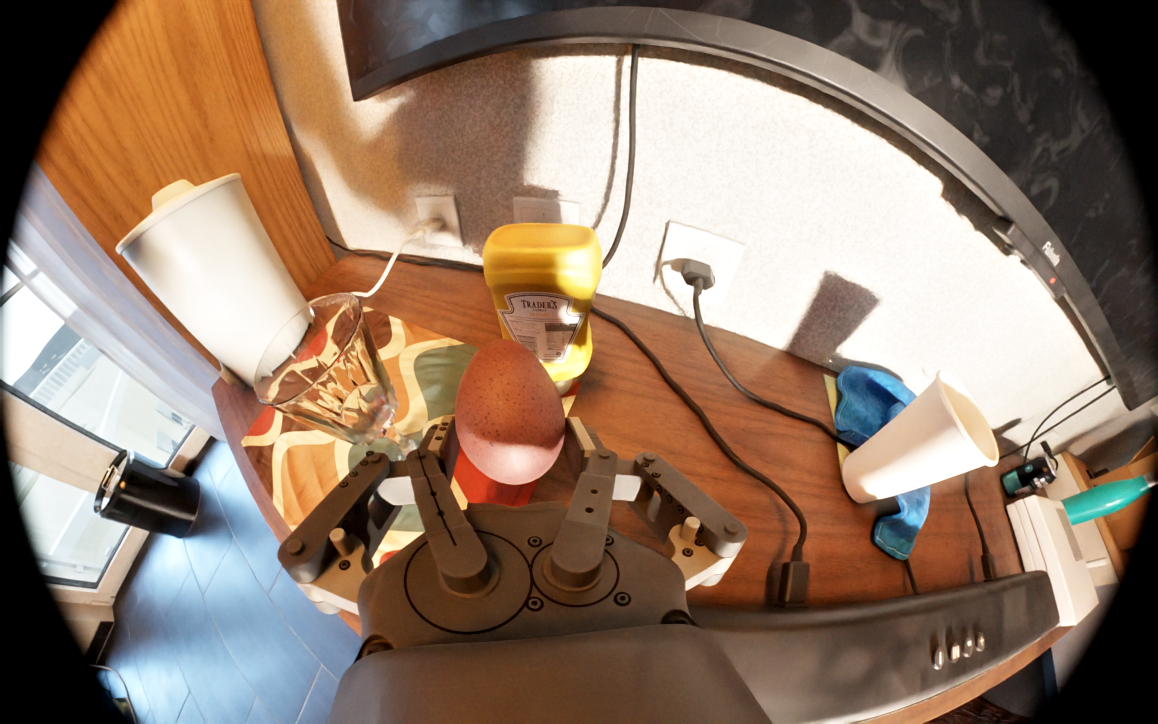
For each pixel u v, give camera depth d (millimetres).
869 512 153
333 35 114
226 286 128
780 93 119
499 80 179
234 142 134
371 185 319
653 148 202
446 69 170
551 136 220
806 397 254
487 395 116
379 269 391
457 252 381
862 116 94
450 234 346
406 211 345
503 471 115
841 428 207
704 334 223
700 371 274
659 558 57
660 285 304
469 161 261
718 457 212
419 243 390
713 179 203
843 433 200
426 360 265
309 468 165
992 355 115
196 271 91
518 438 113
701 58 123
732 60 115
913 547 111
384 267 395
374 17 79
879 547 124
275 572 312
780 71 82
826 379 270
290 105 195
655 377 267
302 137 252
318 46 121
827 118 113
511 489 189
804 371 280
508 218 311
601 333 303
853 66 52
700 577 58
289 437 179
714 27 72
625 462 112
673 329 313
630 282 326
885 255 161
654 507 102
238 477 445
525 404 118
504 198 291
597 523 64
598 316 321
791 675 54
